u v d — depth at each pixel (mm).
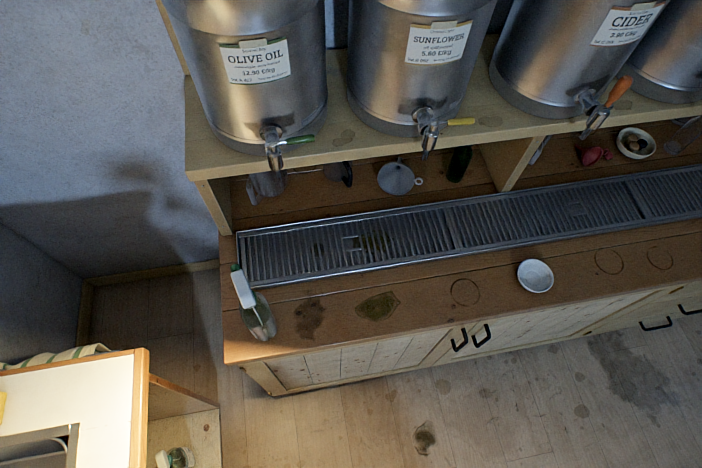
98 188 1292
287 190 1168
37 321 1456
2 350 1275
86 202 1341
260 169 850
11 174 1171
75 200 1322
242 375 1696
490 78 951
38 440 776
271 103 715
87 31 856
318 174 1196
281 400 1656
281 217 1127
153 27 875
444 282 1053
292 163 852
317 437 1598
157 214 1472
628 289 1057
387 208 1149
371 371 1519
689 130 1314
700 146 1284
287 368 1198
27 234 1434
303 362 1164
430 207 1133
